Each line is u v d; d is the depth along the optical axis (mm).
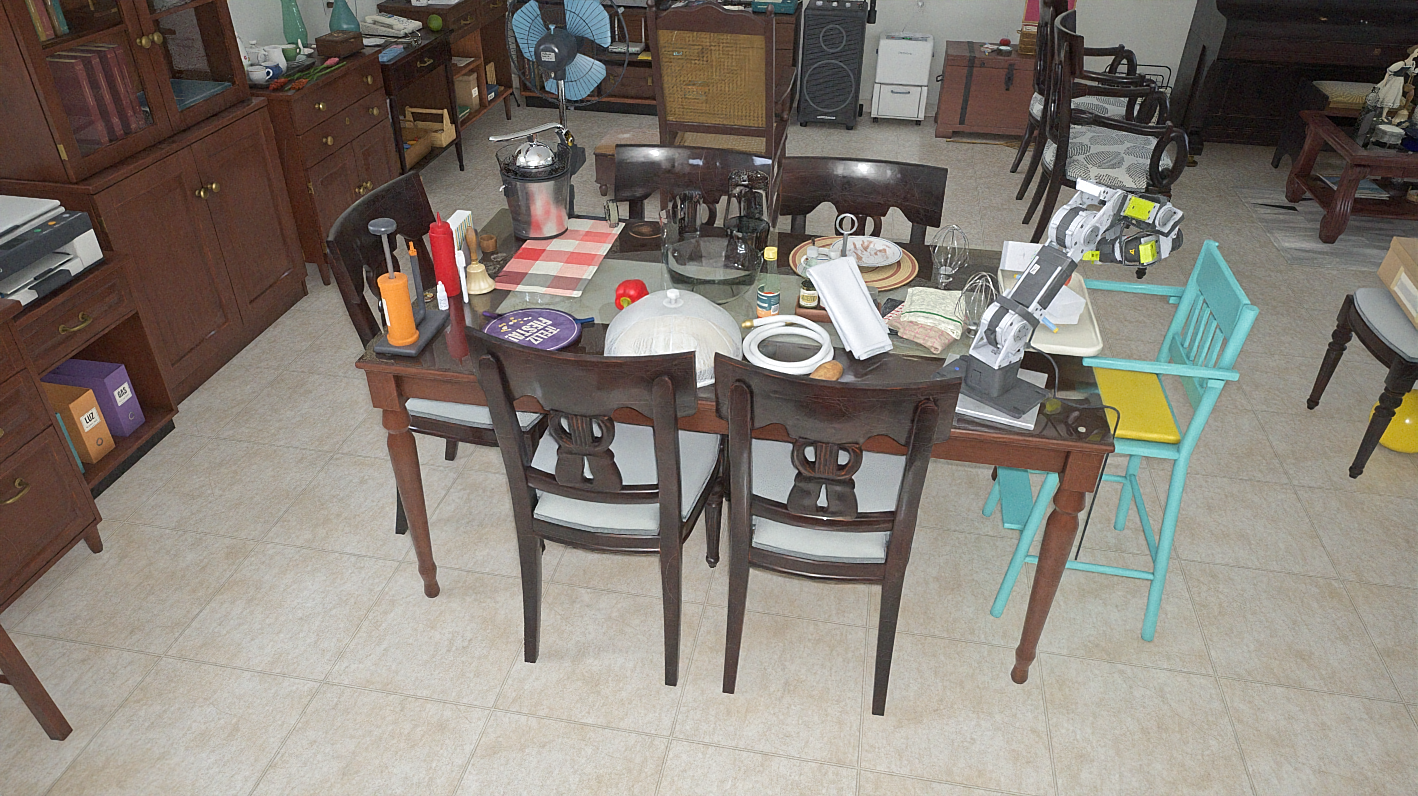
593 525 2102
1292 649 2426
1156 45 5626
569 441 1948
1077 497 1982
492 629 2441
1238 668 2372
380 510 2819
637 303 2073
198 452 3039
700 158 2773
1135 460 2604
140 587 2545
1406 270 2902
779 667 2353
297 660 2348
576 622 2465
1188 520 2836
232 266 3415
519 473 2067
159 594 2525
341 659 2353
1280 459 3094
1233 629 2479
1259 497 2931
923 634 2449
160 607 2487
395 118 4357
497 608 2502
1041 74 4705
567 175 2549
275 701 2246
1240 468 3051
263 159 3529
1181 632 2468
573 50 3197
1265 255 4395
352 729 2184
